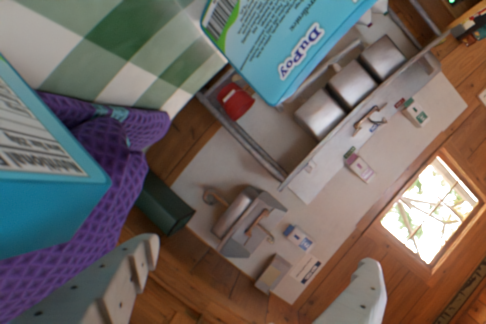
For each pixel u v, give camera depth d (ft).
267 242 5.886
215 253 5.179
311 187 6.282
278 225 6.009
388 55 5.702
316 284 6.652
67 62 0.169
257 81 0.466
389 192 7.475
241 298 4.747
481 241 9.380
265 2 0.370
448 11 5.961
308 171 5.865
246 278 5.567
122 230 2.893
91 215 0.221
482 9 5.389
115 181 0.255
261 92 0.481
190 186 4.788
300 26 0.398
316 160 6.283
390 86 7.050
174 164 4.558
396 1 6.677
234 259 5.457
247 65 0.445
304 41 0.415
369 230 7.169
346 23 0.405
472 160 8.841
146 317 2.569
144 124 0.396
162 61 0.369
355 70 5.377
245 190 4.790
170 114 0.540
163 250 3.509
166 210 3.805
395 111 7.212
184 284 3.563
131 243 0.168
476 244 9.283
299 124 5.536
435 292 8.637
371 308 0.241
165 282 3.353
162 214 3.746
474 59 8.468
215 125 5.011
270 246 5.931
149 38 0.293
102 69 0.235
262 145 5.639
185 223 4.690
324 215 6.612
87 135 0.212
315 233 6.523
